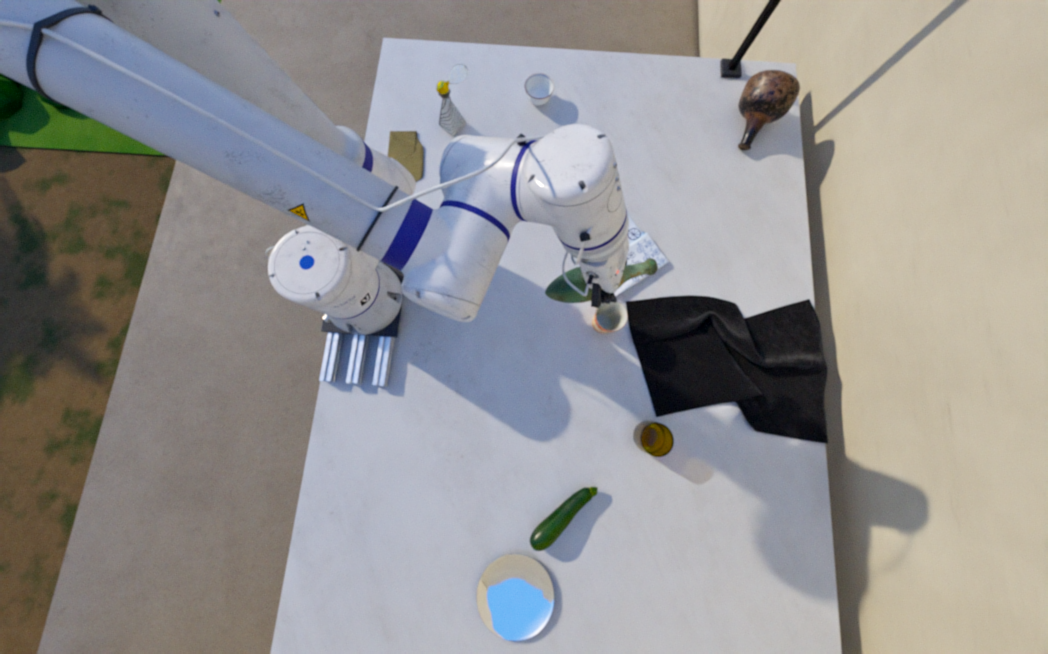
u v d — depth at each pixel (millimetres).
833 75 1158
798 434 977
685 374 1010
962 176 789
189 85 353
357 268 792
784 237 1090
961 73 805
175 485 1723
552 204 428
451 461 974
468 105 1186
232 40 509
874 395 951
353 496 958
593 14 2232
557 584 915
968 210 774
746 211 1107
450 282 448
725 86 1193
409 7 2252
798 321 1036
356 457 977
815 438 974
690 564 922
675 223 1101
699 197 1117
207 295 1903
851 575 981
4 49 309
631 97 1187
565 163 419
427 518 947
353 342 1007
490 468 970
